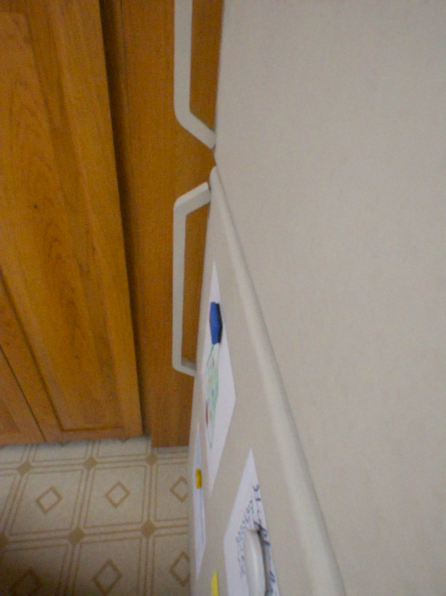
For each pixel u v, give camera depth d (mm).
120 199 648
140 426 1161
